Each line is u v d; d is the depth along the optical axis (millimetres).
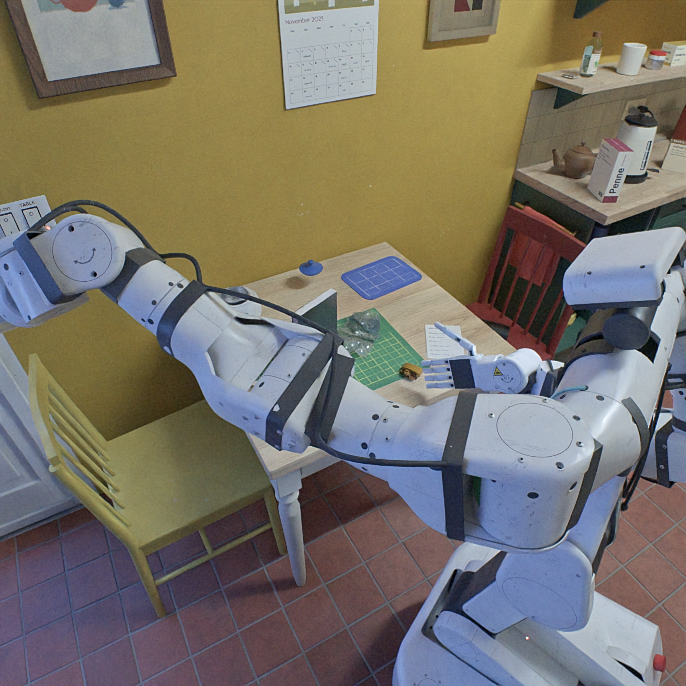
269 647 1538
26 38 1021
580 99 1957
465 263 2219
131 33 1117
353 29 1367
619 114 2127
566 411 476
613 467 496
